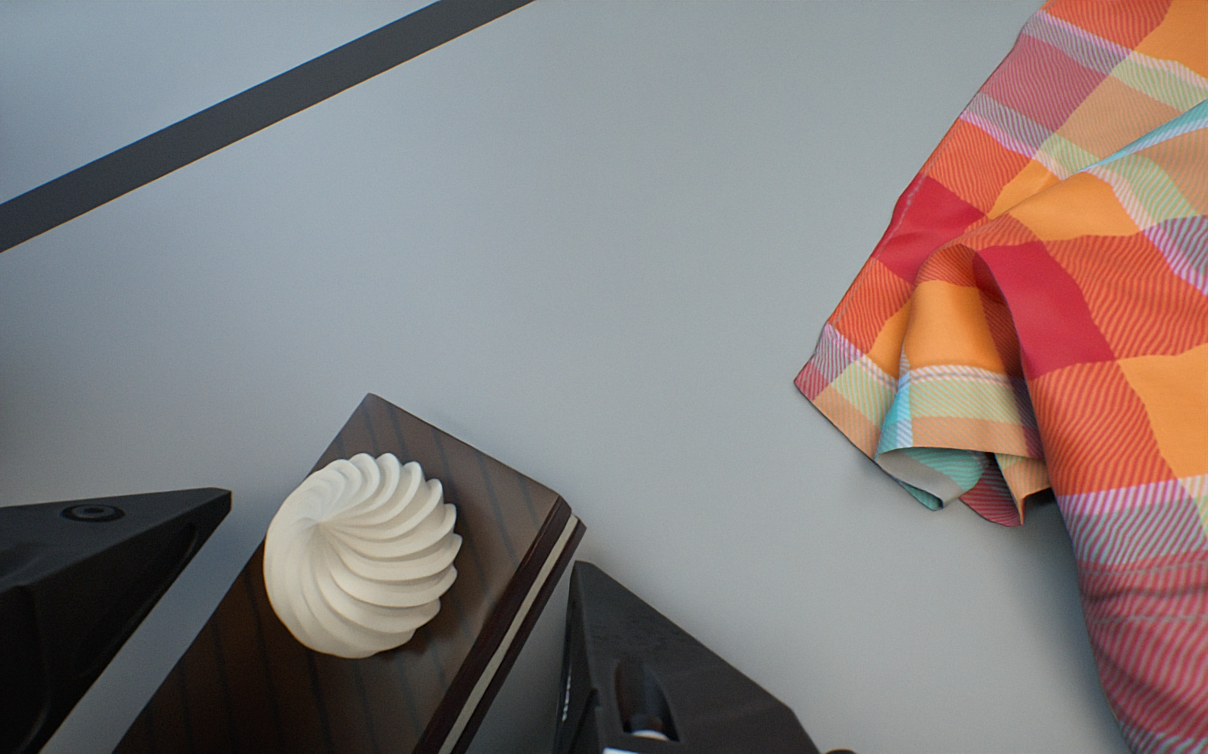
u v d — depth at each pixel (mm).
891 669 138
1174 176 155
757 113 208
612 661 92
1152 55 193
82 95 258
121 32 272
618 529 158
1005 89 197
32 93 262
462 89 231
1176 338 133
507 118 222
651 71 222
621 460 165
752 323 177
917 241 179
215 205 222
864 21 219
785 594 147
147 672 158
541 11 243
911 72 207
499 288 193
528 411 175
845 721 135
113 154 240
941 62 207
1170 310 137
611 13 237
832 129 202
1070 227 153
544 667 147
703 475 161
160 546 105
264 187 223
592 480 164
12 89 265
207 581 166
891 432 147
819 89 209
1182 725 113
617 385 174
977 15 214
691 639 107
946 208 182
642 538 157
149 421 189
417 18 250
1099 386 130
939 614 141
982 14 214
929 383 147
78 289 214
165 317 205
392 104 232
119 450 186
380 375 185
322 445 178
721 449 163
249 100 243
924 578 145
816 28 221
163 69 258
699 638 146
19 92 264
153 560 104
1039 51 201
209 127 239
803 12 225
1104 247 149
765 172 198
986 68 204
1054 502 148
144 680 158
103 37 272
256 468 178
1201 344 132
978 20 213
